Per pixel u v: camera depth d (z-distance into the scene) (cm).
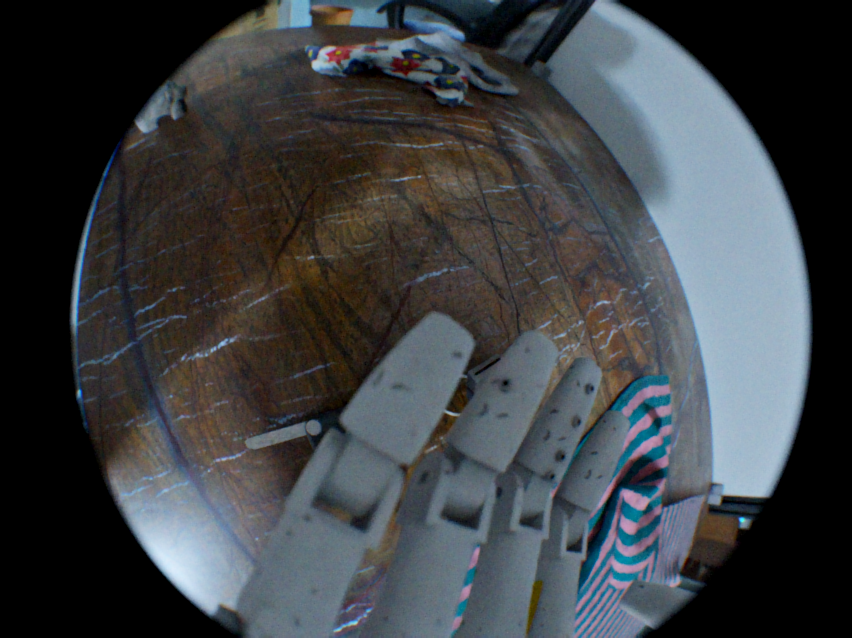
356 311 15.2
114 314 8.3
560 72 40.3
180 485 8.4
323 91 18.5
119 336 8.3
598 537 15.8
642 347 25.9
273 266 13.9
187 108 12.1
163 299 10.4
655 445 20.5
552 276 21.9
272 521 10.3
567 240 24.3
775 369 21.2
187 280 11.3
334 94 18.8
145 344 9.3
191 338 10.9
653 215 39.9
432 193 19.4
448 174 20.6
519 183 23.9
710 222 28.9
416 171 19.5
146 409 8.5
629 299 26.8
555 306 21.2
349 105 19.1
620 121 36.0
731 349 30.5
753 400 25.9
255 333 12.7
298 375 13.2
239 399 11.5
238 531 9.1
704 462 31.7
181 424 9.5
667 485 24.0
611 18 21.0
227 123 14.0
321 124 17.4
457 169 21.2
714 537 74.1
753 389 25.9
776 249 17.9
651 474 19.4
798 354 16.3
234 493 9.9
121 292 8.8
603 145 41.4
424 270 17.5
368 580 11.0
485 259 19.6
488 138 24.5
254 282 13.2
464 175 21.3
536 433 5.6
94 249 7.5
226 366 11.6
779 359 20.3
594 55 30.6
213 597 6.3
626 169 40.9
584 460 5.8
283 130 16.0
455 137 22.5
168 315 10.4
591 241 26.3
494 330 18.3
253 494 10.3
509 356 5.2
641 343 26.0
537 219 23.3
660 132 29.8
